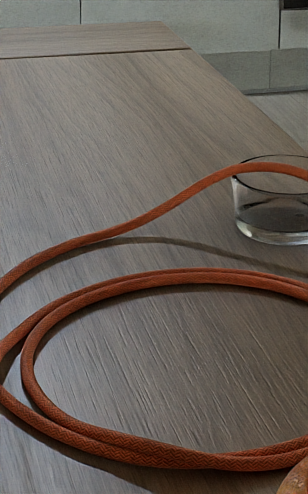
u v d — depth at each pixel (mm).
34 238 515
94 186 583
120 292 459
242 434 359
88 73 796
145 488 328
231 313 446
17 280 471
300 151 642
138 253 502
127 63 825
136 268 487
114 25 943
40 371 397
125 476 334
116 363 405
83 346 417
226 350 416
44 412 366
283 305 454
